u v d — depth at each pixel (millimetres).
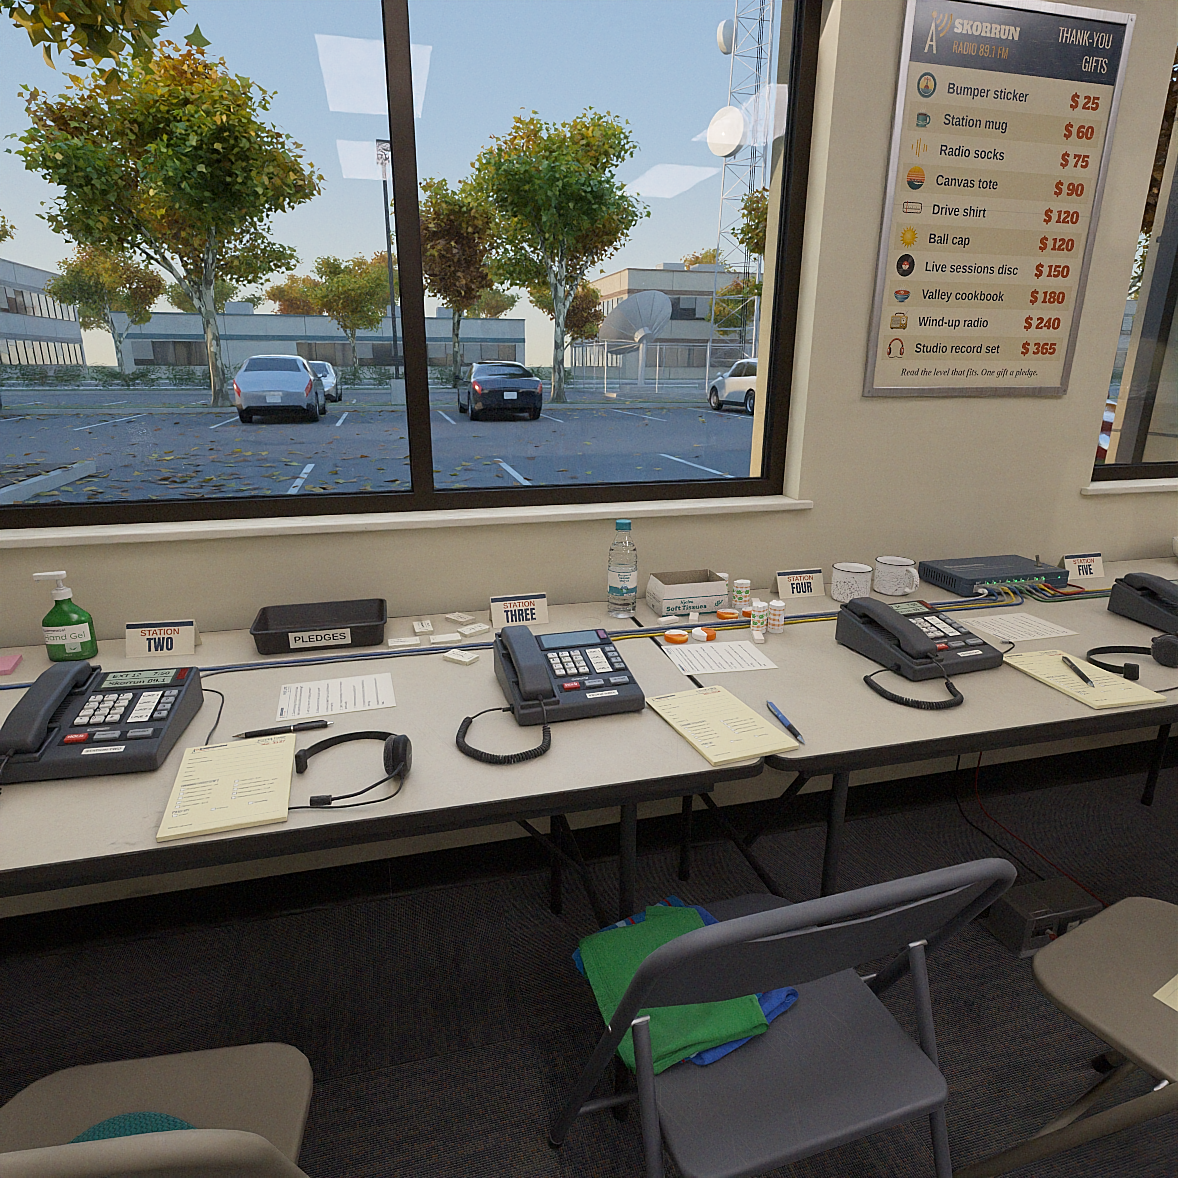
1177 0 1718
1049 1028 1478
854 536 1895
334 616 1556
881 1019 991
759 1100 882
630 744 1077
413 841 1814
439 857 1841
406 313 1552
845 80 1576
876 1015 997
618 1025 817
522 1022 1487
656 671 1332
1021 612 1658
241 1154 535
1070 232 1805
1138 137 1789
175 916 1707
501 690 1253
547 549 1695
